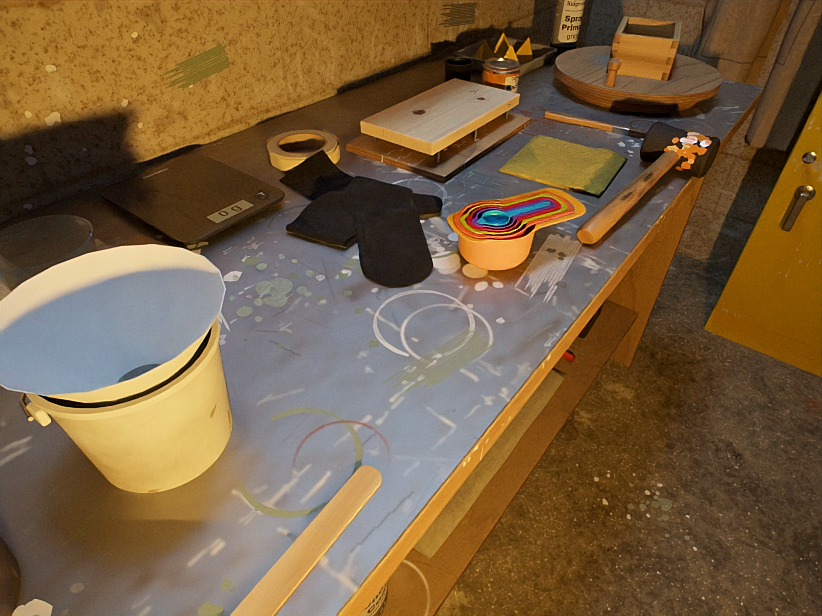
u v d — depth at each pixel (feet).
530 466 3.924
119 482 1.349
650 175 2.547
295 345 1.800
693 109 3.542
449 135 2.743
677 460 4.814
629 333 5.459
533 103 3.589
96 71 2.435
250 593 1.184
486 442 1.577
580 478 4.662
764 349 5.838
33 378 1.162
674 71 3.686
